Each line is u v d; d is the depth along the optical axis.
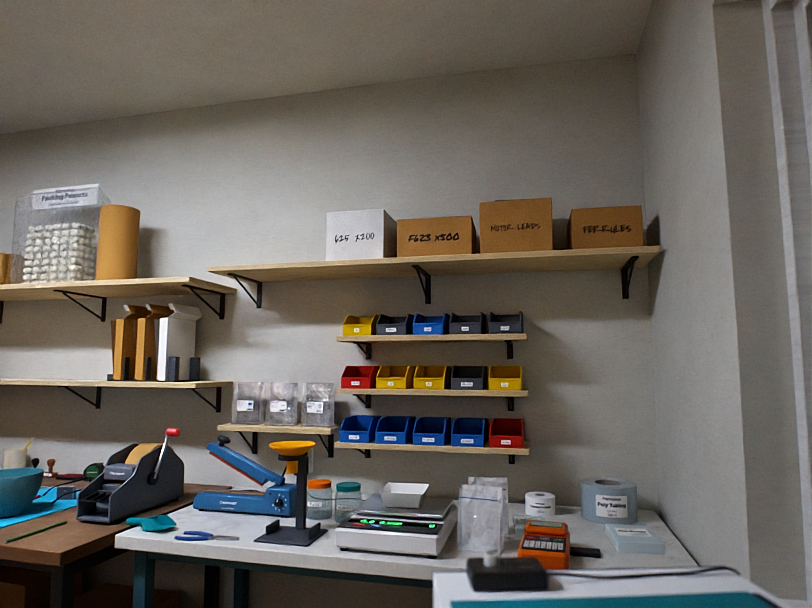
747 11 1.043
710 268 1.129
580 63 1.885
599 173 1.829
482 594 0.606
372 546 1.275
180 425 2.094
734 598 0.578
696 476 1.260
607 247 1.576
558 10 1.624
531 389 1.804
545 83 1.907
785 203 0.971
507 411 1.815
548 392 1.791
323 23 1.691
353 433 1.753
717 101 1.053
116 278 1.991
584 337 1.783
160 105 2.223
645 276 1.759
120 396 2.172
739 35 1.041
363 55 1.869
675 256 1.411
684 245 1.322
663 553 1.266
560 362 1.792
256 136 2.156
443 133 1.974
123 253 2.013
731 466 1.026
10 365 2.321
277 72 1.977
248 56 1.872
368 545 1.277
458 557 1.257
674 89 1.368
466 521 1.347
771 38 1.002
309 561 1.275
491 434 1.692
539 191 1.870
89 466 2.054
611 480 1.630
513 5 1.603
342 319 1.986
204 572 2.005
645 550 1.273
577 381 1.773
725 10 1.053
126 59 1.882
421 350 1.905
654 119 1.604
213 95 2.144
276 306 2.054
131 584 2.070
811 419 0.913
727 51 1.044
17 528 1.443
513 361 1.828
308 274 1.904
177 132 2.247
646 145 1.730
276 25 1.700
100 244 2.006
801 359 0.928
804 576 0.919
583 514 1.580
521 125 1.910
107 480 1.618
